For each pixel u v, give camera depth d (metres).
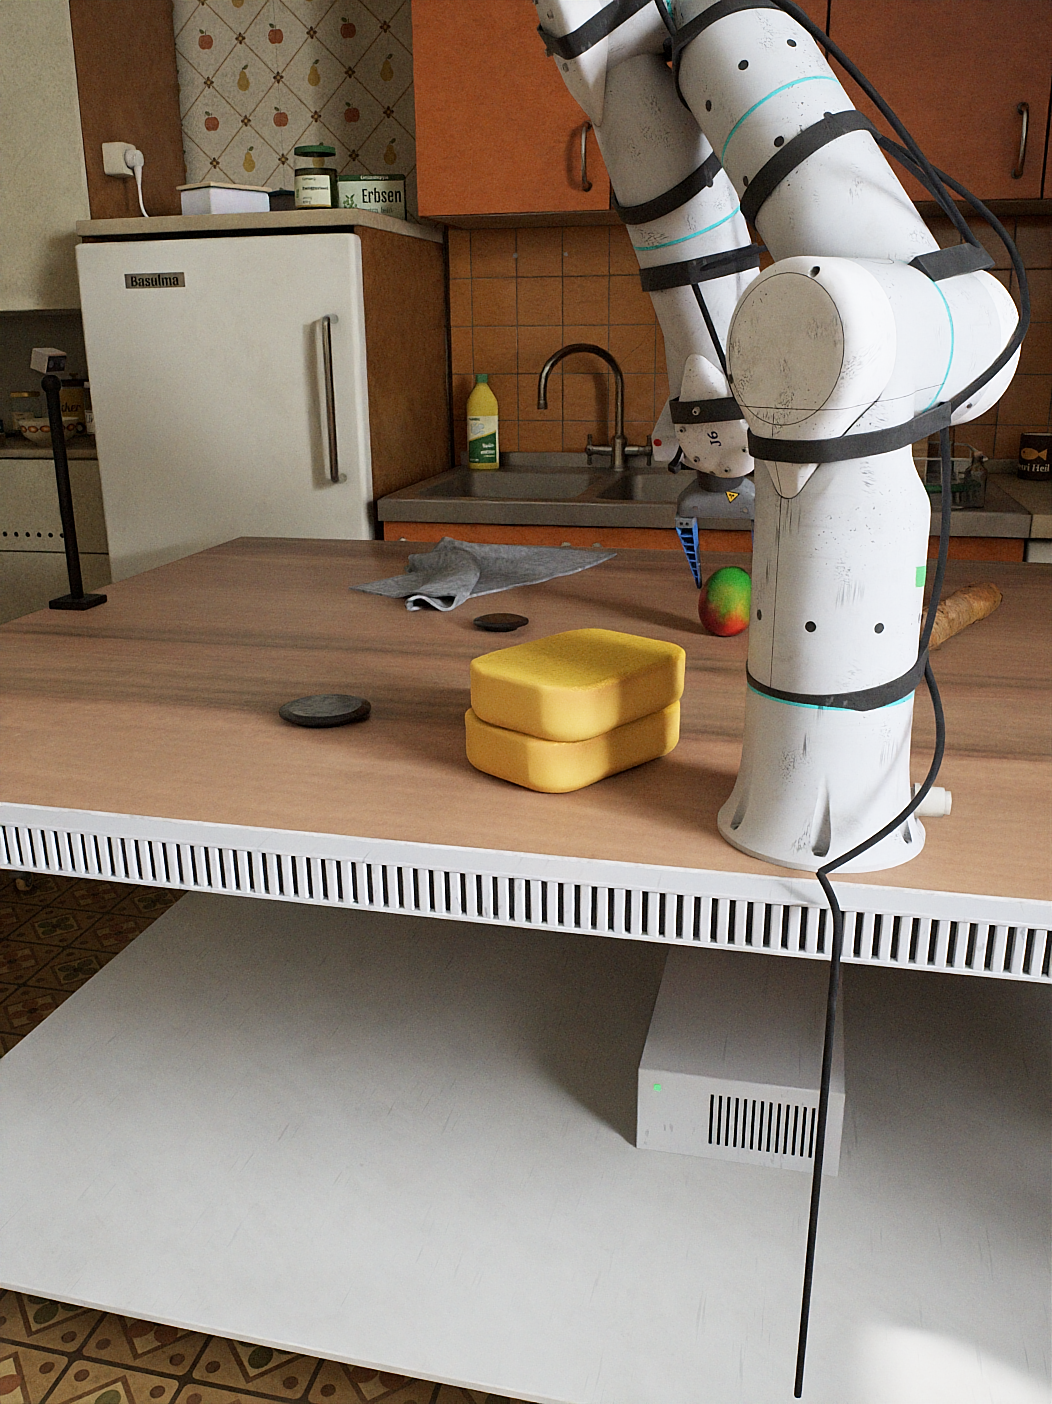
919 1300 1.214
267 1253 1.290
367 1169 1.421
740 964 1.645
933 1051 1.638
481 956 1.906
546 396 2.530
